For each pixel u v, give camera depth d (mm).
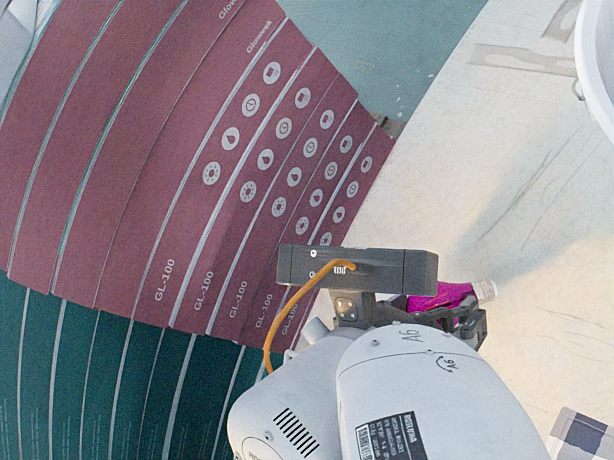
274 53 574
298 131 685
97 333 423
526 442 158
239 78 531
